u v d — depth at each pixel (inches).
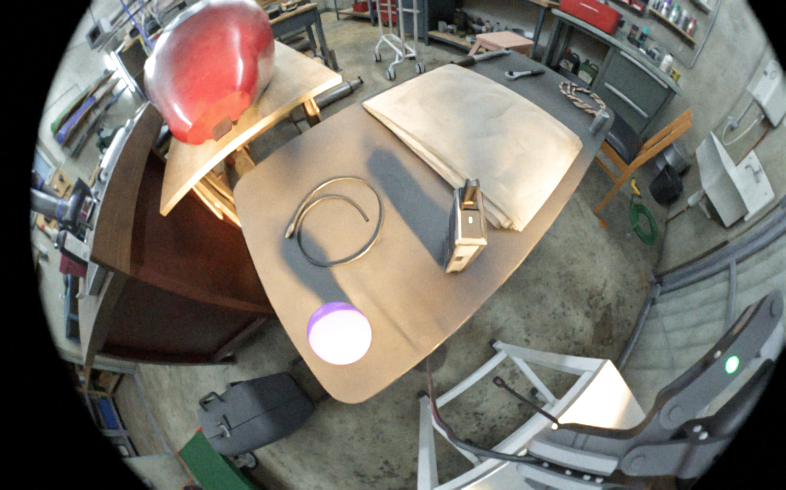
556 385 27.96
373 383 8.58
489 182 13.03
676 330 17.93
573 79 61.04
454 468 20.93
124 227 7.05
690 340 13.18
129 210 8.19
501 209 12.26
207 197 19.60
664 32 23.84
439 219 12.80
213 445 9.32
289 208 13.29
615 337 30.58
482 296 10.67
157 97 8.36
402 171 14.49
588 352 30.19
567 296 36.36
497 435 24.23
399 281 11.14
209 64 9.90
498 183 13.03
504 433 24.29
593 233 42.57
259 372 28.97
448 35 79.46
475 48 42.50
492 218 12.34
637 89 36.62
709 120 25.24
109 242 4.80
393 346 9.54
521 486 5.10
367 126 16.77
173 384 20.78
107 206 5.21
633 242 40.73
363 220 12.82
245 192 14.04
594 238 41.96
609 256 39.60
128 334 7.12
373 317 10.24
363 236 12.35
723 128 19.44
